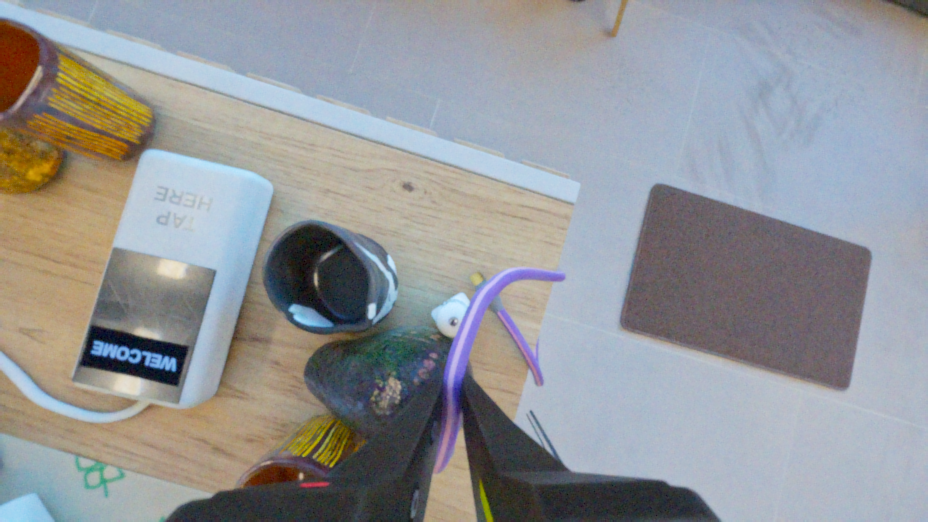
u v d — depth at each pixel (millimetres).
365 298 209
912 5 1130
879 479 1019
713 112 1073
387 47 1019
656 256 1012
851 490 1011
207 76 223
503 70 1038
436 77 1022
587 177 1029
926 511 1021
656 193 1027
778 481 998
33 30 151
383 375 148
